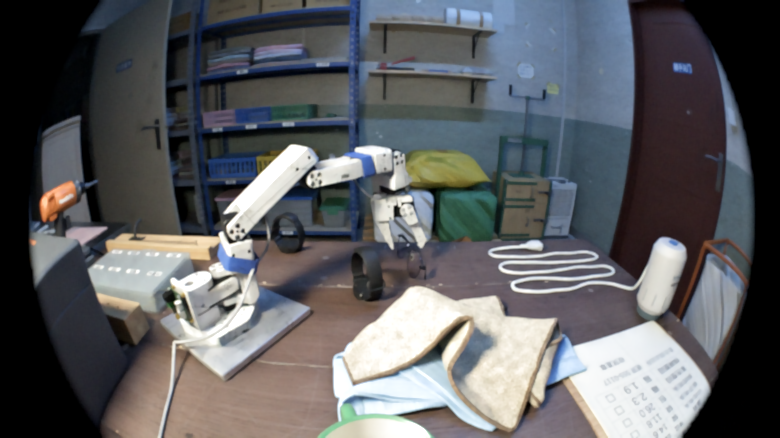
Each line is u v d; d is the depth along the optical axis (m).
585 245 0.638
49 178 0.850
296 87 2.360
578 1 2.043
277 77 2.321
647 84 1.560
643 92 1.613
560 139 2.553
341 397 0.266
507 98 2.440
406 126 2.507
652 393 0.228
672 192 1.457
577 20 2.154
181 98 2.309
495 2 2.145
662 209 1.563
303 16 1.947
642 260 1.758
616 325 0.370
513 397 0.263
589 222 2.368
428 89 2.407
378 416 0.172
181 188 2.597
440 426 0.254
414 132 2.526
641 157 1.758
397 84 2.387
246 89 2.337
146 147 1.771
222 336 0.324
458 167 2.089
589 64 2.143
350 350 0.321
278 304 0.417
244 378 0.297
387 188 0.493
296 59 1.945
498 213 2.470
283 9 1.806
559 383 0.290
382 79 2.370
